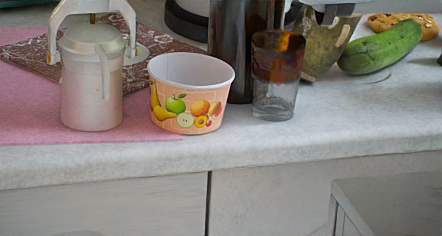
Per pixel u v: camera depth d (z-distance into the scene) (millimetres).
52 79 1433
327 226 1335
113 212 1341
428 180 1322
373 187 1302
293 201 1401
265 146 1327
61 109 1333
